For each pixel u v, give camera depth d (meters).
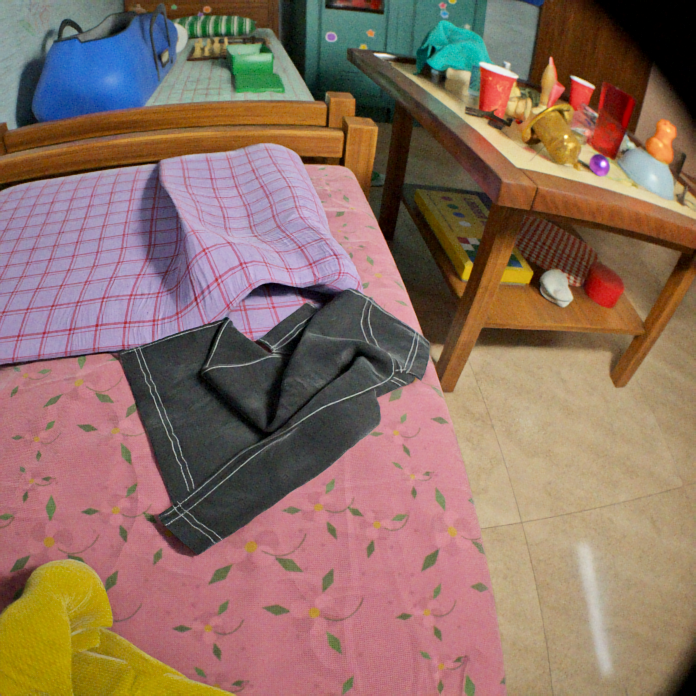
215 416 0.446
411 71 0.925
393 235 1.358
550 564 0.737
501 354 1.076
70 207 0.678
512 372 1.039
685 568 0.658
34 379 0.480
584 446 0.894
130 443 0.427
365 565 0.353
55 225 0.648
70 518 0.387
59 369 0.487
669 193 0.573
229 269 0.486
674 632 0.575
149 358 0.488
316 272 0.512
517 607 0.696
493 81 0.636
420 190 1.117
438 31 0.773
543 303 0.903
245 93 1.087
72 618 0.313
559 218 0.646
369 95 1.940
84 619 0.312
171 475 0.410
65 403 0.457
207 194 0.651
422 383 0.467
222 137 0.756
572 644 0.628
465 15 1.502
